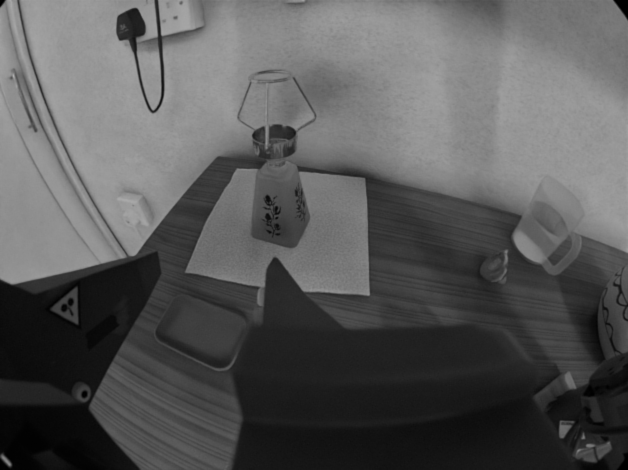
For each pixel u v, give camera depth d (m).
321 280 0.272
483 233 0.323
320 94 0.343
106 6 0.261
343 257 0.293
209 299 0.257
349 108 0.347
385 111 0.336
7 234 0.433
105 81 0.383
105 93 0.405
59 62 0.350
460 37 0.231
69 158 0.595
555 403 0.145
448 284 0.271
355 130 0.370
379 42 0.269
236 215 0.336
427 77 0.283
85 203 0.702
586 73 0.180
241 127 0.413
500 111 0.278
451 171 0.370
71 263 0.696
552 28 0.167
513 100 0.260
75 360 0.053
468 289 0.265
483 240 0.314
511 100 0.261
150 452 0.152
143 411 0.176
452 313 0.247
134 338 0.222
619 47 0.123
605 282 0.256
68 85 0.397
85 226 0.735
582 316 0.225
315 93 0.343
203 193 0.369
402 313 0.249
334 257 0.293
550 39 0.179
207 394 0.194
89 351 0.059
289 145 0.226
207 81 0.361
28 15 0.241
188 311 0.245
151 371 0.202
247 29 0.289
